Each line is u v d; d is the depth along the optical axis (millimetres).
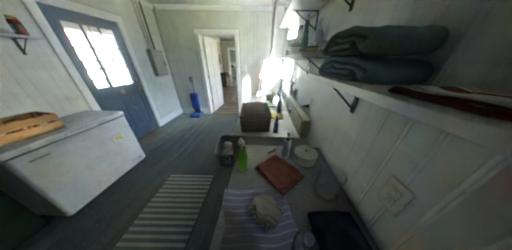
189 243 1143
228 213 545
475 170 259
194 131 2909
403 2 409
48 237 1158
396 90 243
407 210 376
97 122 1451
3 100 1219
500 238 230
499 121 134
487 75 250
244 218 530
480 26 260
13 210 1056
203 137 2695
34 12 1354
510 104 143
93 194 1443
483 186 249
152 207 1404
